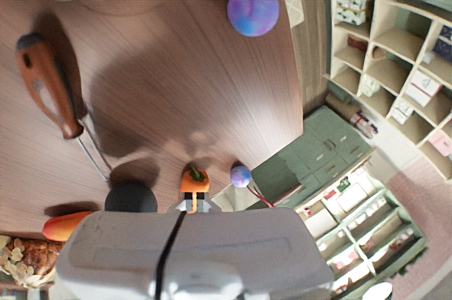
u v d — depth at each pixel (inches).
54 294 49.34
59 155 4.47
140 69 4.07
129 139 5.64
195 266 2.98
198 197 6.76
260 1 2.85
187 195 6.80
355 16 29.50
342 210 69.31
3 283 13.80
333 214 65.73
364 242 58.67
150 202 6.74
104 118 4.56
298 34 41.08
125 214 4.74
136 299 2.58
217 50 4.65
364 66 37.72
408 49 24.09
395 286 43.76
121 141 5.53
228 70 5.38
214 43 4.43
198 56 4.56
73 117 3.45
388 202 58.72
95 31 2.76
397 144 54.22
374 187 65.67
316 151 64.36
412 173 51.98
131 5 2.74
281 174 24.49
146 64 4.04
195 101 5.80
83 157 5.10
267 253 4.09
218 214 5.37
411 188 55.97
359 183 70.04
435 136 28.53
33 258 5.73
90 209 7.37
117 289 2.36
